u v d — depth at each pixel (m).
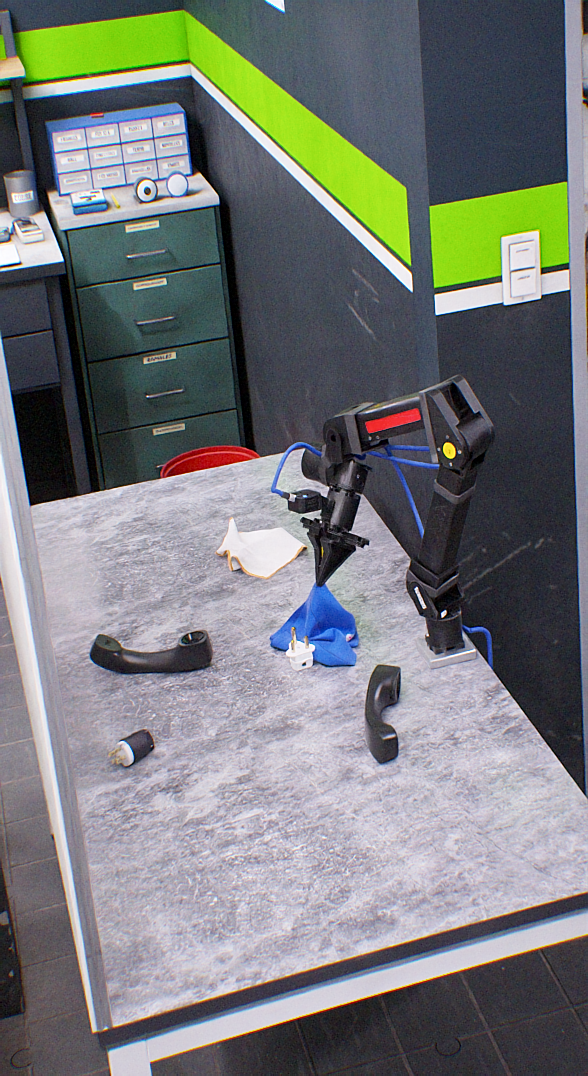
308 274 3.945
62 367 4.720
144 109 5.124
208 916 2.210
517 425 3.045
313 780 2.465
